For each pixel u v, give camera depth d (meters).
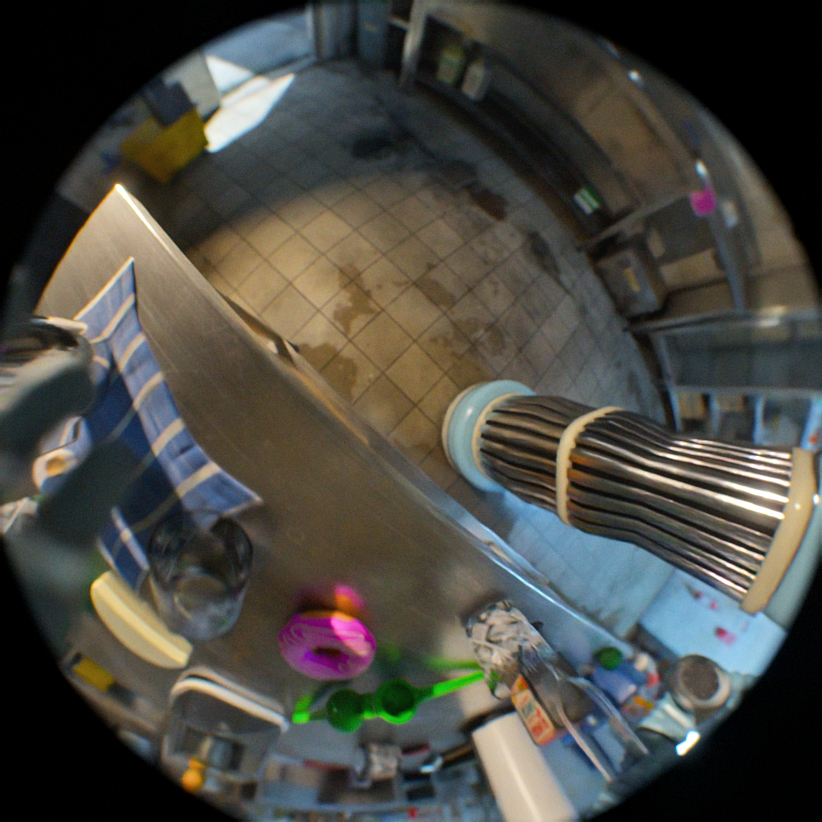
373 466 0.175
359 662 0.160
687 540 0.201
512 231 1.007
